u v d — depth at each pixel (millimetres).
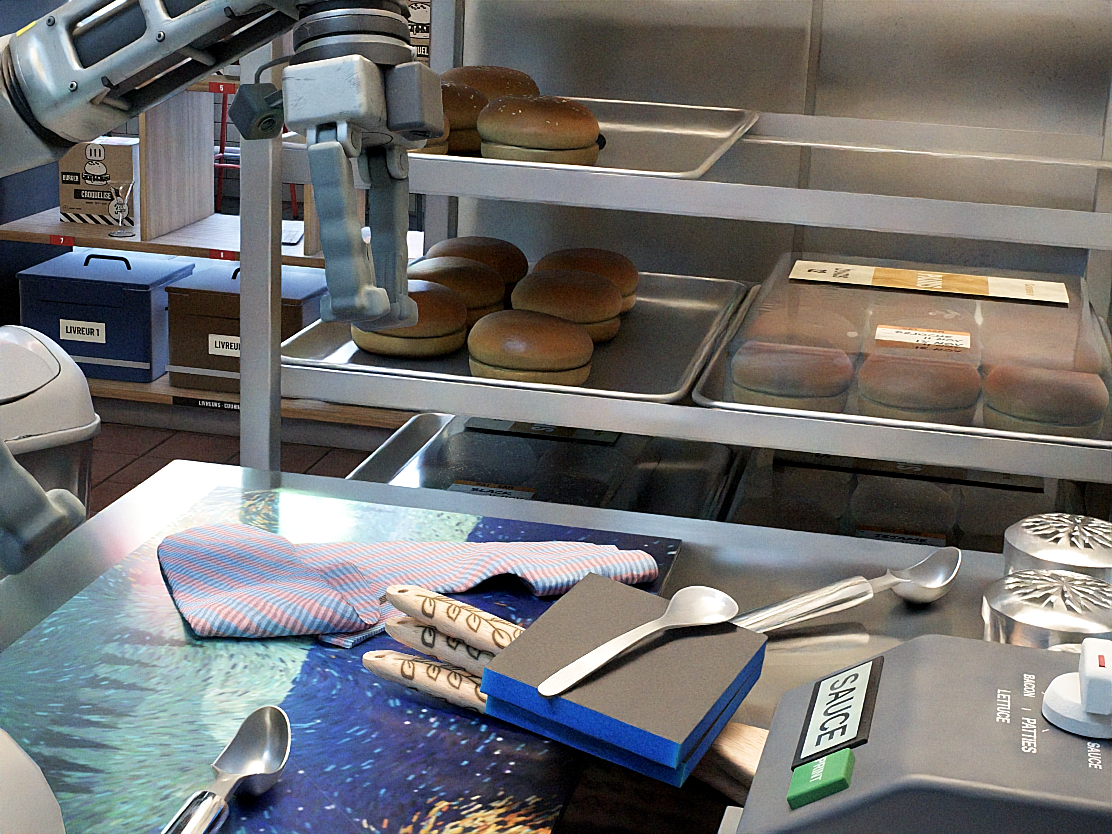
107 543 1144
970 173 1780
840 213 1261
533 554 1119
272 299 1349
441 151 1400
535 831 810
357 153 953
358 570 1067
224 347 4405
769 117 1725
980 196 1784
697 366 1428
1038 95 1747
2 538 646
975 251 1799
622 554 1105
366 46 956
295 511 1208
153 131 4290
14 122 1031
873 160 1797
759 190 1269
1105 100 1735
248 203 1329
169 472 1286
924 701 649
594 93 1840
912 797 592
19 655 966
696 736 814
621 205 1293
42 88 1021
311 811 818
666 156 1550
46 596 1055
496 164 1316
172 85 1055
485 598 1075
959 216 1244
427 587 1078
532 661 835
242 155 1320
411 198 7548
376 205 1011
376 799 832
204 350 4420
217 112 7635
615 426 1337
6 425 2546
